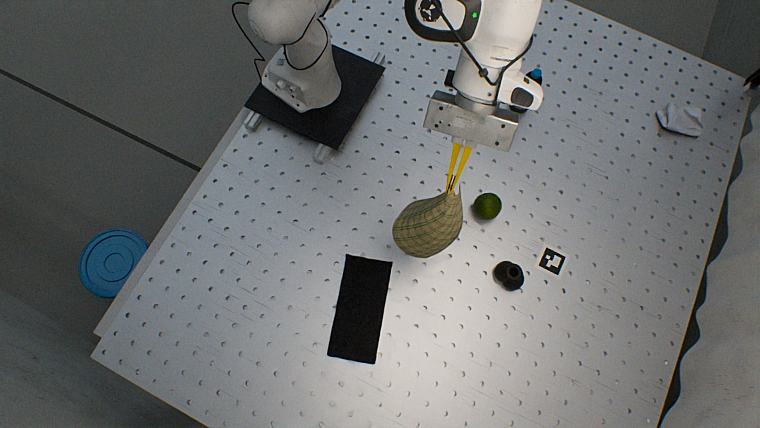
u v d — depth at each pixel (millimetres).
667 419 1095
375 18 1434
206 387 1108
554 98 1365
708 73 1406
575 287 1200
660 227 1254
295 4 944
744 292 1067
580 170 1298
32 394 1148
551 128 1335
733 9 2360
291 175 1274
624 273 1214
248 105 1293
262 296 1176
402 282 1194
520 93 648
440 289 1191
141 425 1348
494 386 1124
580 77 1389
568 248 1231
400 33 1420
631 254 1230
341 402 1106
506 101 656
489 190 1274
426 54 1399
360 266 1190
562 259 1221
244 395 1105
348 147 1302
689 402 1073
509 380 1129
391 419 1097
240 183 1264
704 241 1245
